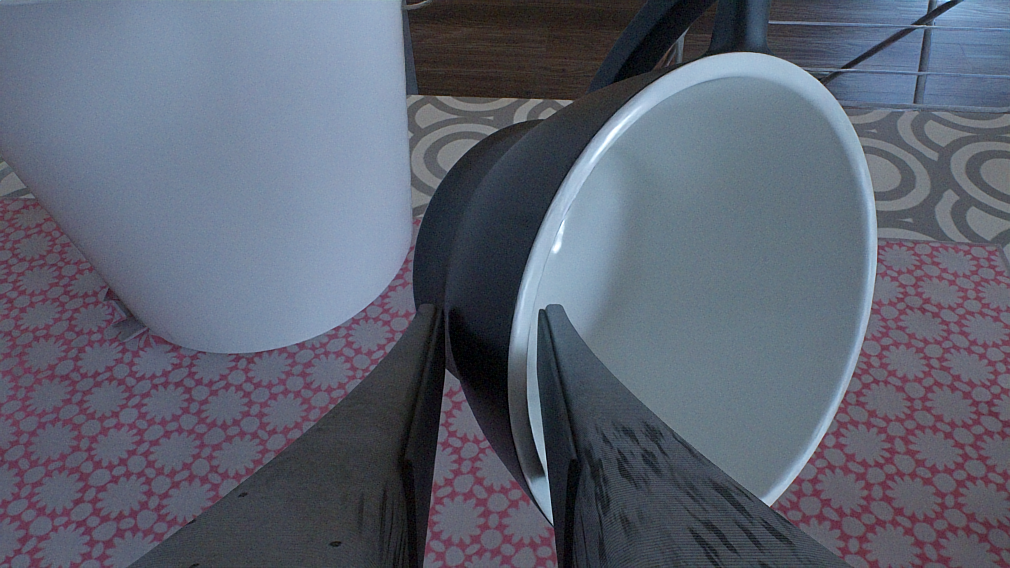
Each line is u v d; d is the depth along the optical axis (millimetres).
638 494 71
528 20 2468
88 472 424
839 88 2169
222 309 436
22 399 459
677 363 169
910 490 406
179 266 402
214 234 385
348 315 489
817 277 153
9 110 322
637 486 72
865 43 2327
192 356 478
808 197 148
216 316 441
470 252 117
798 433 150
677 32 132
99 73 301
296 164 375
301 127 362
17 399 459
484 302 109
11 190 593
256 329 457
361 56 370
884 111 637
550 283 165
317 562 61
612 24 2438
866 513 398
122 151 334
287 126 356
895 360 464
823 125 131
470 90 2204
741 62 113
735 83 121
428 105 658
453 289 123
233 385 462
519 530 396
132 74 303
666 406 164
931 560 381
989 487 406
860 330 149
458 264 122
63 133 326
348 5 344
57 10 277
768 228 158
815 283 154
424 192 581
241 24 307
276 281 428
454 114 648
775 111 132
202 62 310
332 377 465
